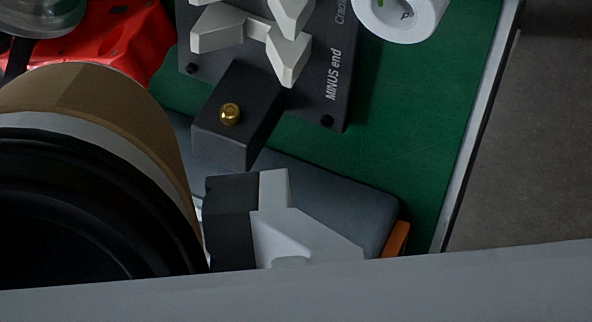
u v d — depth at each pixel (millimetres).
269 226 163
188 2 655
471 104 635
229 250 172
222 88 663
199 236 199
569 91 1730
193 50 638
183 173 213
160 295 132
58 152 165
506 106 1822
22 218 161
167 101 771
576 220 1977
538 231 2052
